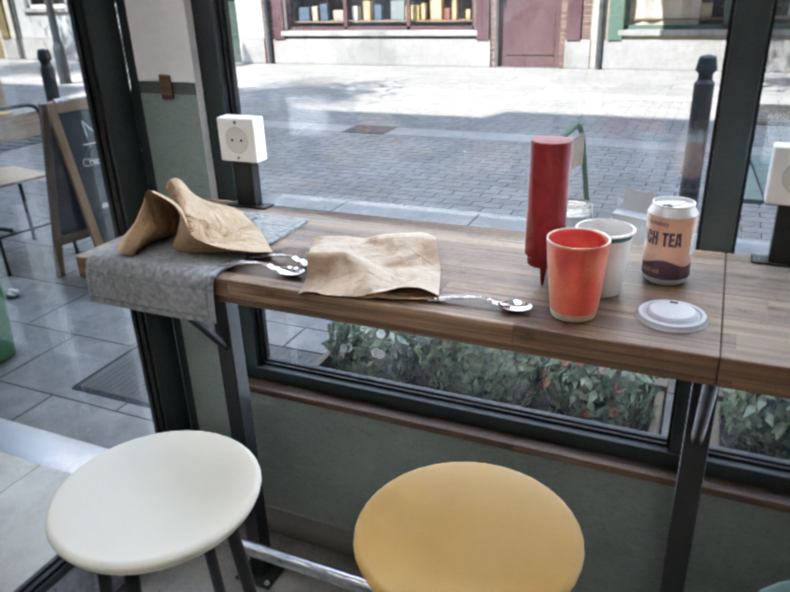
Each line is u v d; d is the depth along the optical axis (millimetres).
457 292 1011
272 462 1827
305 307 1040
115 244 1233
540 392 1871
